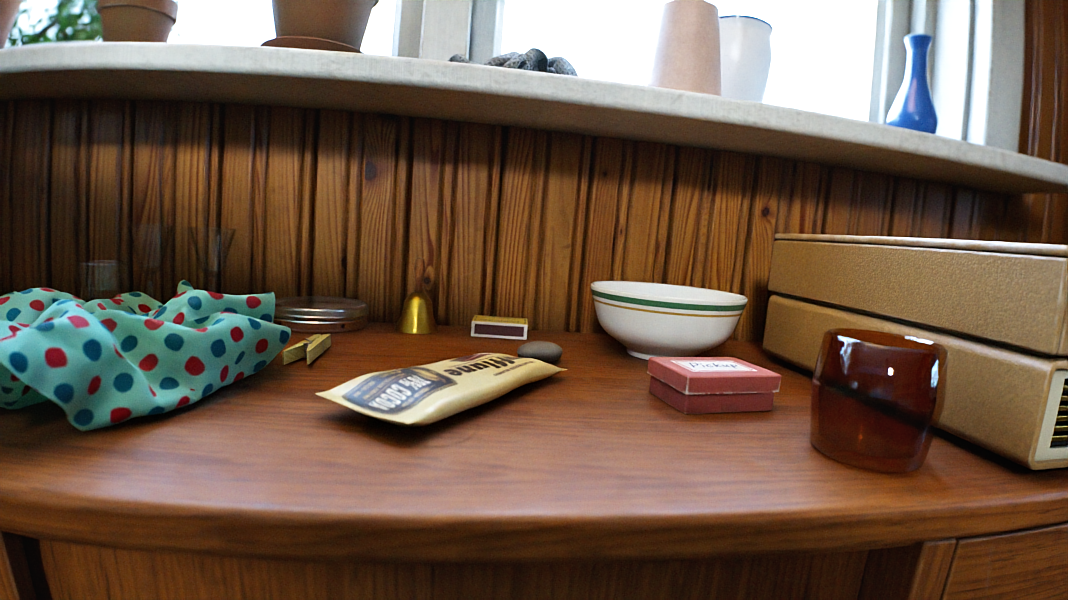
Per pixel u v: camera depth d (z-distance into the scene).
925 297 0.323
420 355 0.424
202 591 0.214
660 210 0.604
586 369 0.422
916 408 0.325
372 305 0.569
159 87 0.454
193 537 0.178
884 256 0.361
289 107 0.528
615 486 0.225
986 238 0.671
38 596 0.203
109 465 0.196
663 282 0.619
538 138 0.571
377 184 0.552
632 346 0.469
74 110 0.494
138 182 0.515
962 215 0.660
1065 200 0.685
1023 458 0.249
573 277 0.598
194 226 0.530
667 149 0.595
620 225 0.596
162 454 0.212
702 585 0.248
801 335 0.453
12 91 0.441
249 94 0.480
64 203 0.505
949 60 0.674
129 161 0.513
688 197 0.603
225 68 0.402
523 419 0.298
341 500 0.194
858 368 0.381
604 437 0.280
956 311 0.299
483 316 0.545
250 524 0.180
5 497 0.165
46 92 0.459
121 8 0.460
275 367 0.357
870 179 0.633
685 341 0.440
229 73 0.407
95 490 0.176
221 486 0.193
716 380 0.330
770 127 0.476
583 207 0.587
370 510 0.190
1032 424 0.246
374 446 0.245
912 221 0.653
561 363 0.435
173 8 0.497
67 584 0.204
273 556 0.184
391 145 0.548
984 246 0.281
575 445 0.266
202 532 0.178
